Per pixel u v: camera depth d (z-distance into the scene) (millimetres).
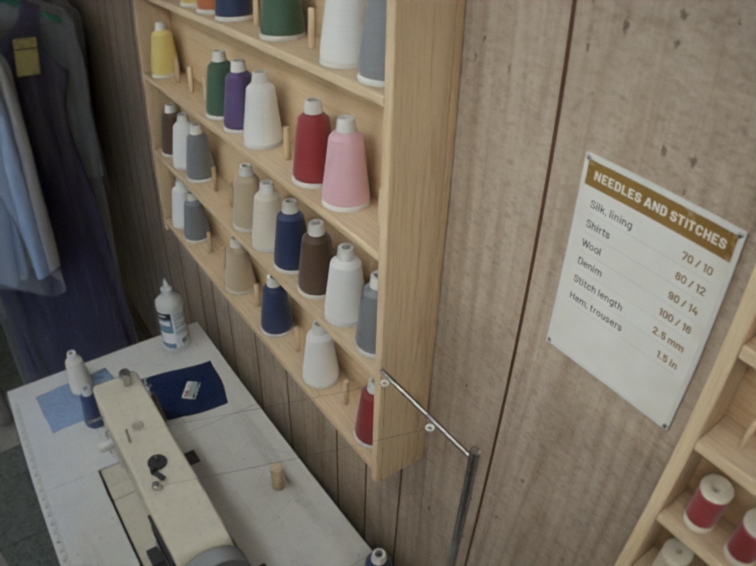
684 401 527
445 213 725
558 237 598
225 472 1349
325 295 949
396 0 545
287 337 1159
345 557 1190
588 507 681
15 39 1687
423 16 570
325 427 1288
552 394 677
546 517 754
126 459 1025
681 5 410
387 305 748
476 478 864
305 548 1204
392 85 592
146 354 1649
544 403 693
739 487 484
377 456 902
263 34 792
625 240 527
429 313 802
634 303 540
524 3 531
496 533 865
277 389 1469
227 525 1239
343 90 804
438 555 1046
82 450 1375
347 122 743
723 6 384
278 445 1417
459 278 752
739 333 401
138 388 1165
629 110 482
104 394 1150
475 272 723
